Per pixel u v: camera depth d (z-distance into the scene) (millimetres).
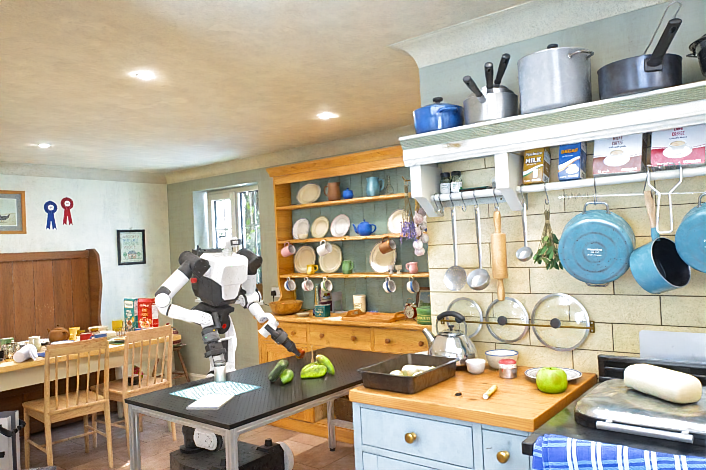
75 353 3691
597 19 2022
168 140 4305
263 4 1991
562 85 1878
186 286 6042
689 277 1794
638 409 1471
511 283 2234
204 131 4043
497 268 2141
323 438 4220
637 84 1728
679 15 1870
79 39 2233
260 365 3485
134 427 2824
